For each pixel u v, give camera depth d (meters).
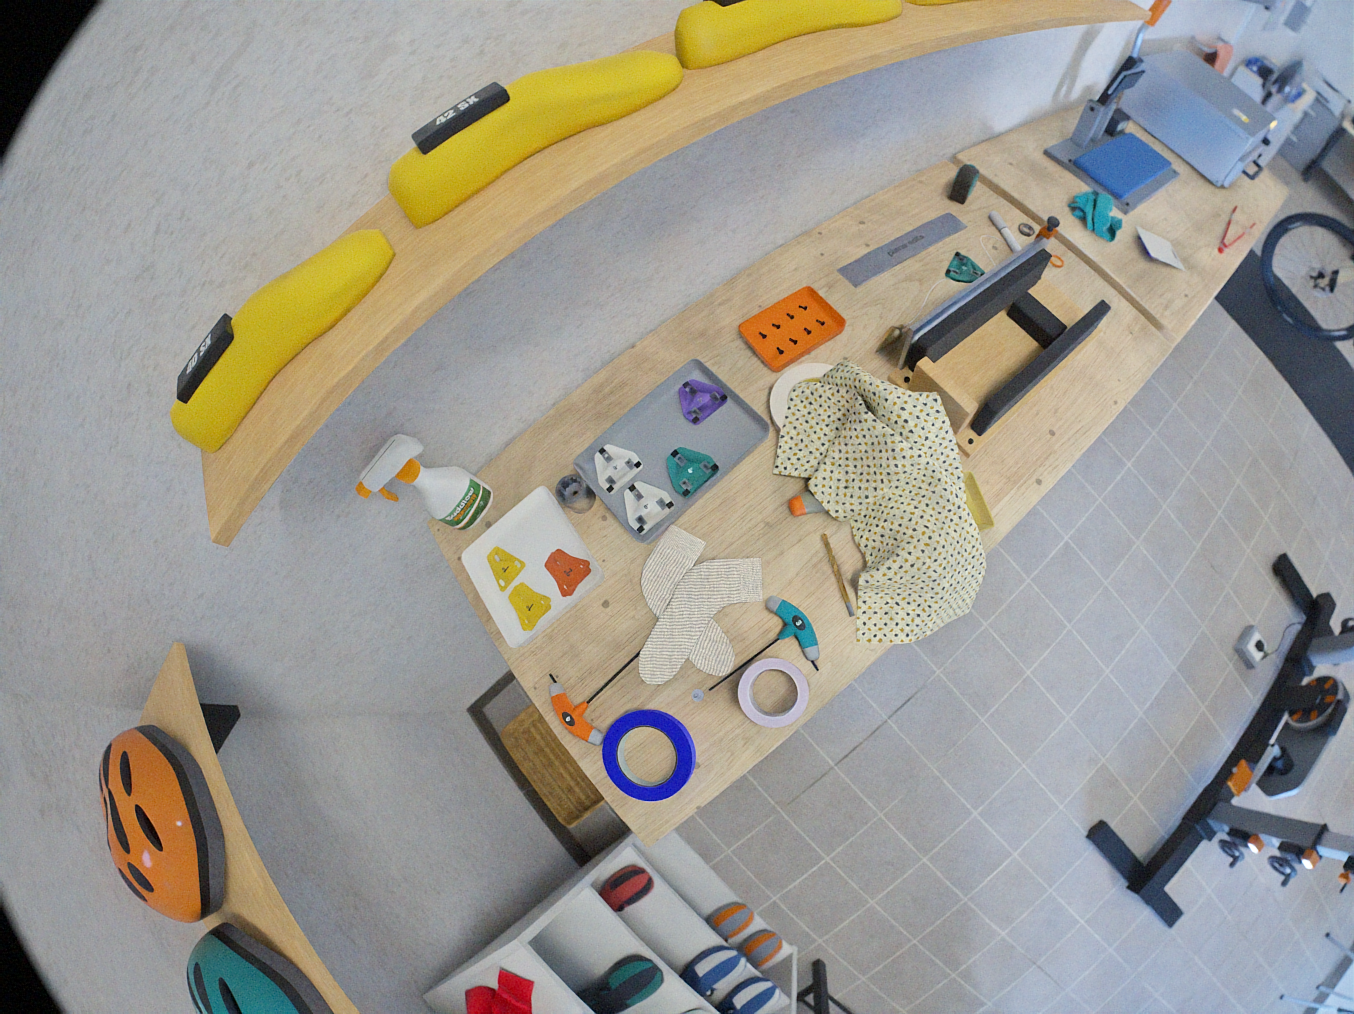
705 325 0.801
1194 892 1.300
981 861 1.384
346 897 0.558
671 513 0.722
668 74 0.332
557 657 0.674
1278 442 1.740
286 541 0.512
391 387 0.515
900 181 0.893
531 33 0.302
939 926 1.330
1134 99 0.939
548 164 0.328
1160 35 0.886
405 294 0.298
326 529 0.567
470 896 0.849
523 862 1.111
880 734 1.493
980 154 0.924
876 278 0.825
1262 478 1.696
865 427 0.663
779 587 0.698
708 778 0.636
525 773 1.336
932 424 0.637
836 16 0.365
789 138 0.648
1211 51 0.970
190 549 0.366
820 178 0.770
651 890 1.061
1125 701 1.498
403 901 0.674
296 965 0.265
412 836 0.837
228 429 0.267
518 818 1.249
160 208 0.143
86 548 0.206
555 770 1.451
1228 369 1.826
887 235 0.851
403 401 0.545
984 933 1.317
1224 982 1.162
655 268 0.707
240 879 0.285
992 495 0.729
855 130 0.712
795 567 0.705
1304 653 1.350
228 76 0.119
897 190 0.884
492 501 0.731
